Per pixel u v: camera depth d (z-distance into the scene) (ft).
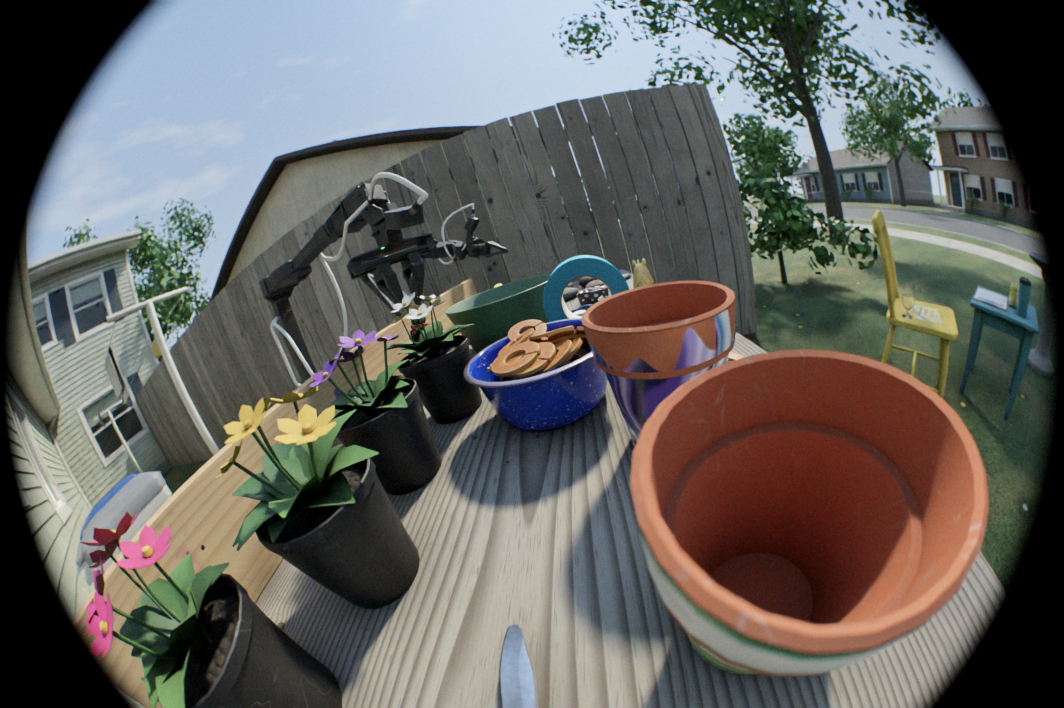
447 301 2.732
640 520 0.202
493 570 0.575
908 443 0.166
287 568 0.644
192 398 8.612
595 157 5.111
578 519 0.647
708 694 0.227
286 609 0.497
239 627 0.203
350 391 0.936
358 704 0.285
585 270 1.463
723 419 0.357
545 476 0.816
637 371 0.584
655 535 0.183
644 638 0.356
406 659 0.391
